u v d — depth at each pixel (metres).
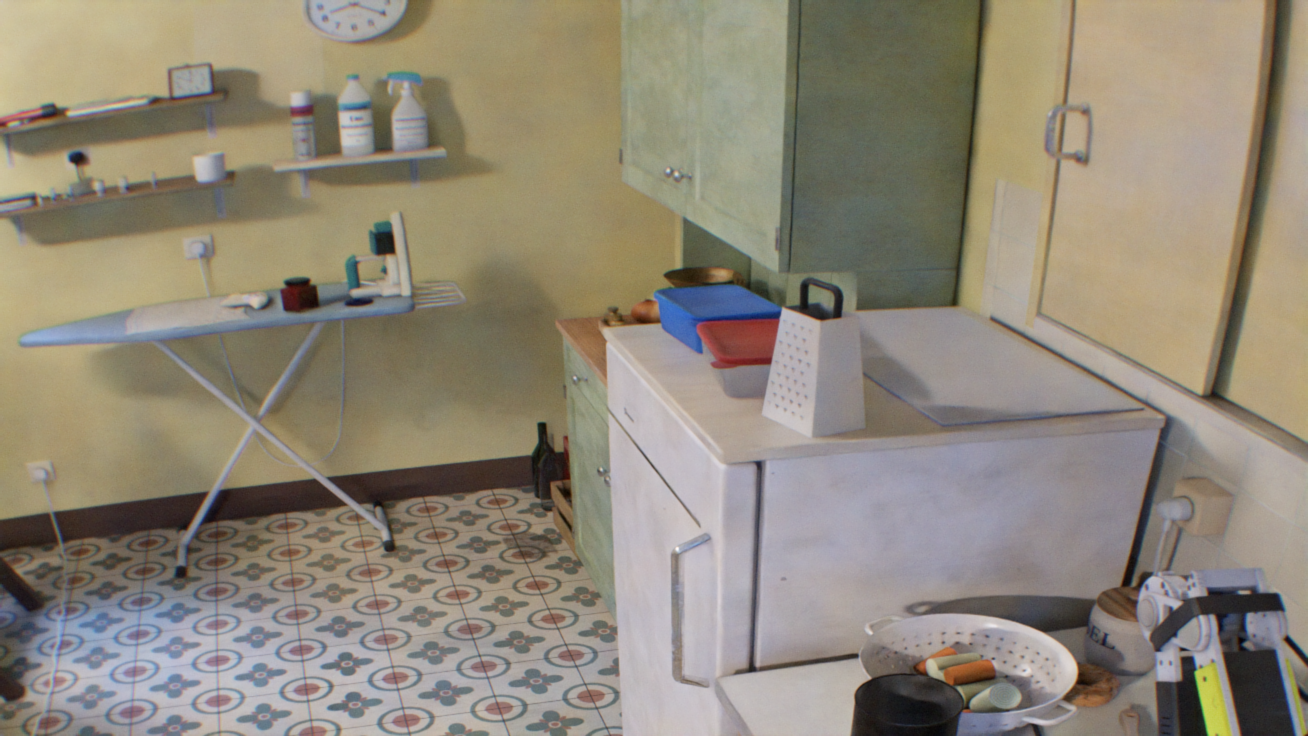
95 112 2.730
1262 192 1.004
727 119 2.073
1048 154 1.198
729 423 1.537
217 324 3.028
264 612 3.314
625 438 1.904
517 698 2.977
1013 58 1.739
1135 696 1.602
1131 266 1.186
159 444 3.569
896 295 2.093
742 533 1.546
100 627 3.239
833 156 1.891
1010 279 1.946
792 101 1.811
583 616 3.309
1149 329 1.188
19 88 2.716
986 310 2.043
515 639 3.207
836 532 1.583
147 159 2.988
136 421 3.499
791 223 1.960
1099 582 1.765
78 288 3.176
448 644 3.183
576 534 3.378
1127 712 1.547
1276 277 1.025
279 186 3.155
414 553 3.611
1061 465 1.605
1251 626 1.123
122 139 2.925
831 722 1.549
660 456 1.730
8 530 3.600
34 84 2.724
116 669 3.061
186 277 3.254
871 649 1.536
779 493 1.521
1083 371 1.742
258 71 2.909
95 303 3.222
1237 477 1.552
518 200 3.375
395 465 3.841
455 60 3.042
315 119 3.052
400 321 3.530
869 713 1.341
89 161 2.937
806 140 1.861
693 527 1.648
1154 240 1.139
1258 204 1.014
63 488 3.567
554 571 3.521
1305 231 0.971
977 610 1.738
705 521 1.588
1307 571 1.465
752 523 1.541
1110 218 1.194
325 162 3.032
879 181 1.940
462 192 3.315
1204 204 1.054
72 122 2.693
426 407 3.738
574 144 3.302
